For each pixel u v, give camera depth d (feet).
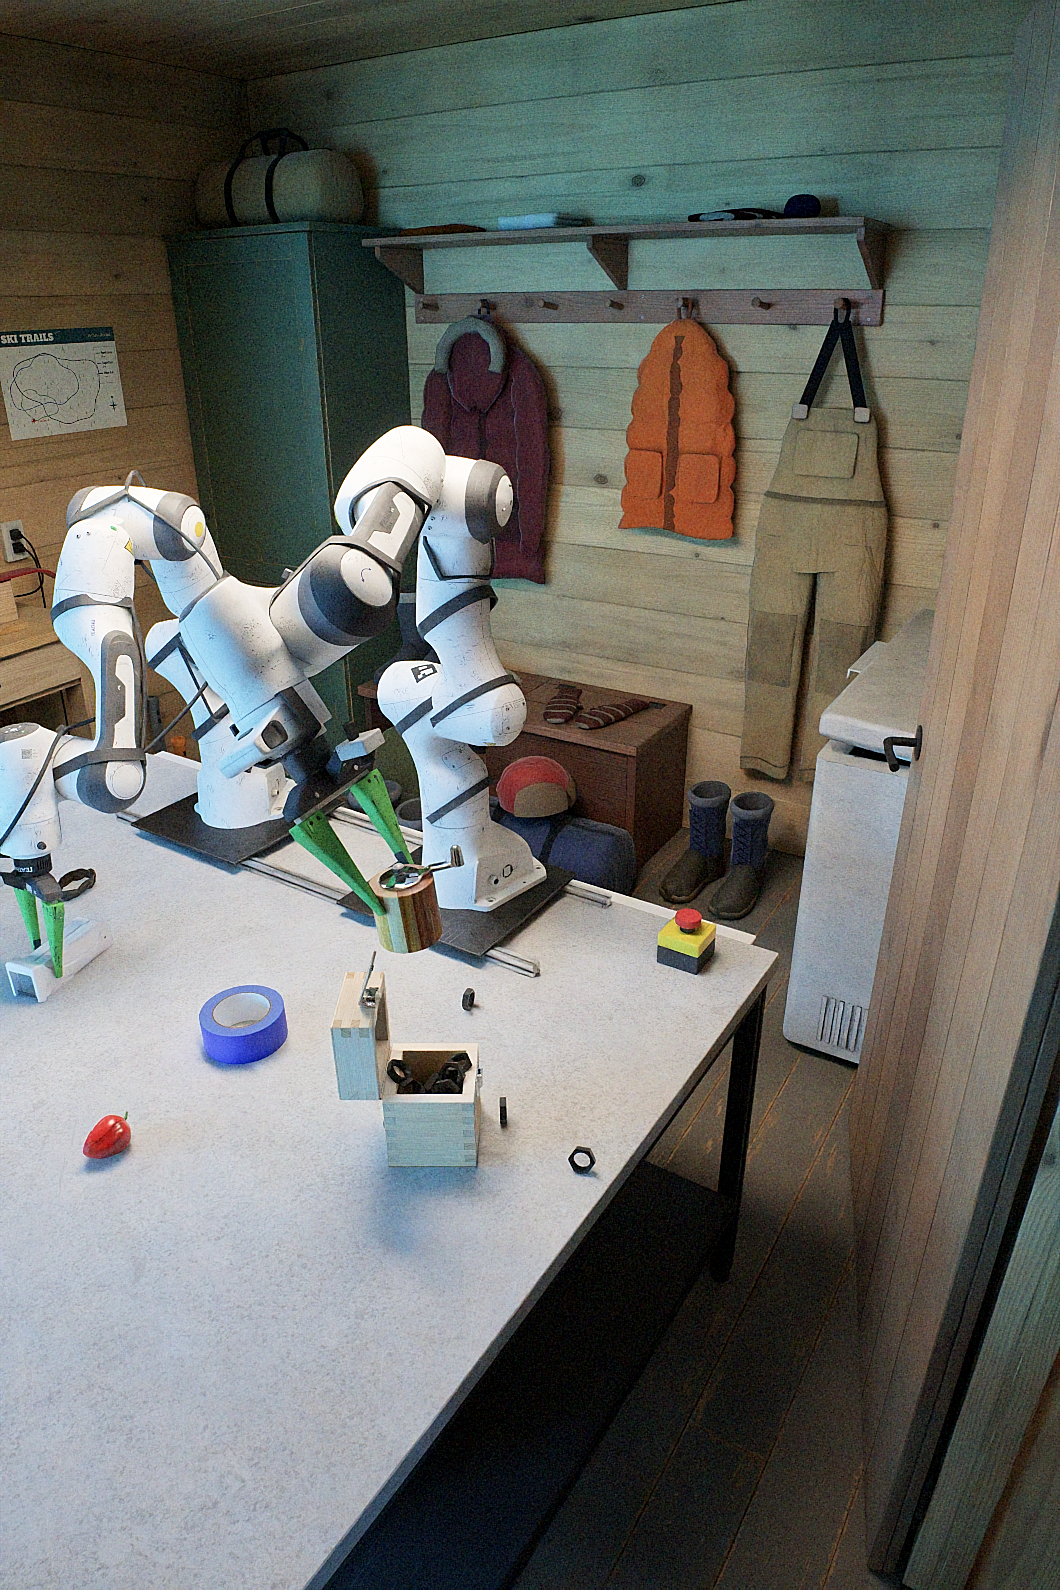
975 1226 3.608
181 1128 4.114
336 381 10.306
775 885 10.474
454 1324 3.303
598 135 9.201
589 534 10.854
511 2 8.247
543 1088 4.326
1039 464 3.629
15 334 9.375
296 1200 3.778
